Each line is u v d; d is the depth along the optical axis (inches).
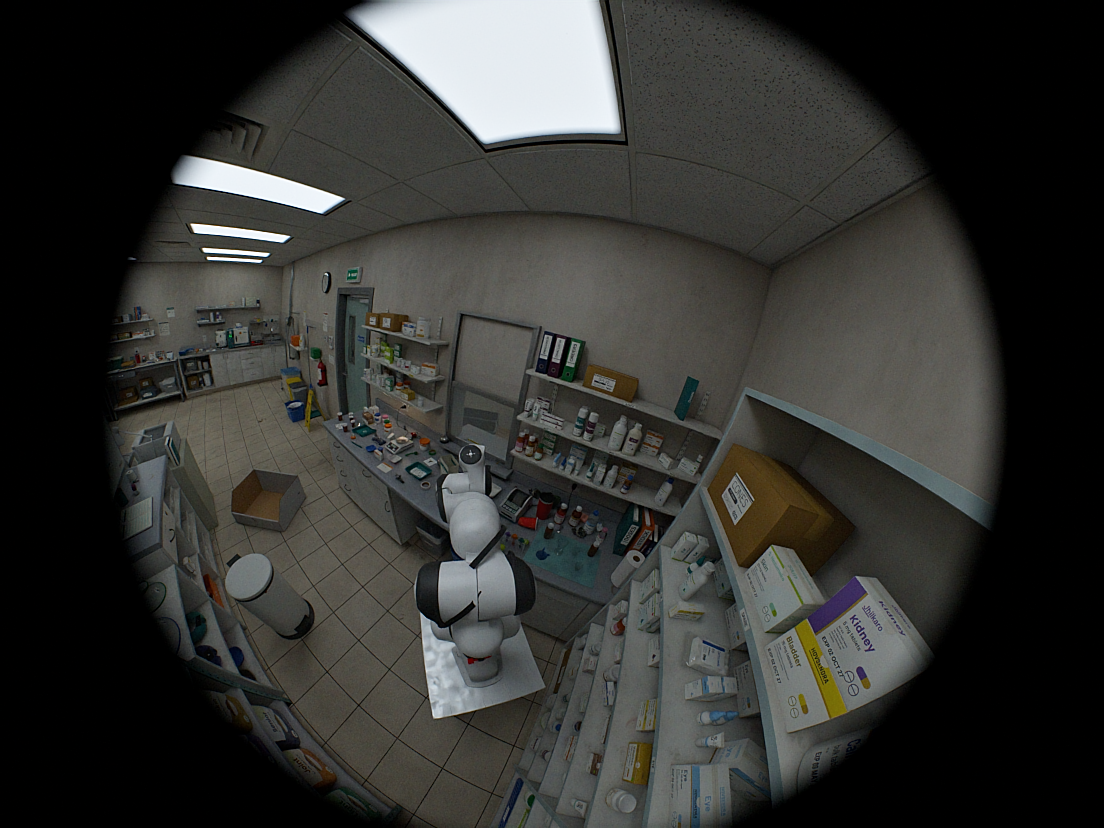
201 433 44.90
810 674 2.97
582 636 37.59
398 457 57.00
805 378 20.38
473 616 10.54
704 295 37.37
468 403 139.11
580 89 10.54
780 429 17.94
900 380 7.18
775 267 29.21
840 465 12.23
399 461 56.50
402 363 59.14
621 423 43.13
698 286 37.26
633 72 7.30
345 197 30.76
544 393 54.38
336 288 75.32
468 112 14.17
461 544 13.21
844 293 13.56
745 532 12.87
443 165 25.30
